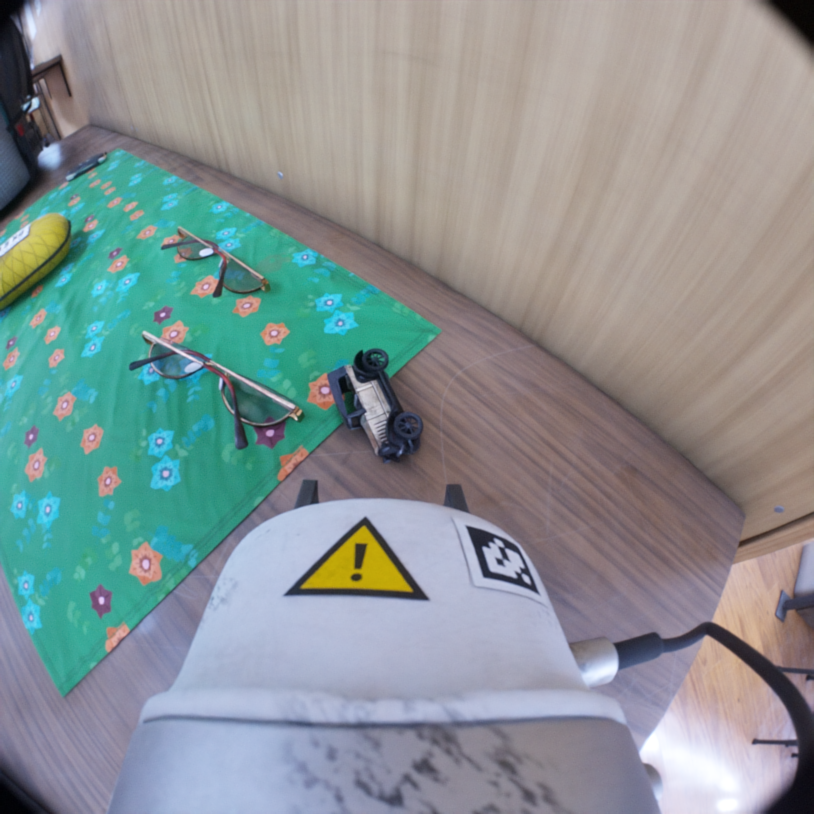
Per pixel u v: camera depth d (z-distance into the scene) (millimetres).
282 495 177
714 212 106
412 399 207
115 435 186
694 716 588
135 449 183
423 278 255
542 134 139
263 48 188
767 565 794
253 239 274
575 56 99
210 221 291
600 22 80
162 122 366
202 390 204
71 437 183
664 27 66
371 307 238
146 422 192
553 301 206
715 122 80
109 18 238
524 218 181
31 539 147
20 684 101
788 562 787
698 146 93
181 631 139
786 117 56
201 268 257
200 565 157
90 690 113
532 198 169
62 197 361
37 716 94
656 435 200
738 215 98
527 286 212
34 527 151
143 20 216
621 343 189
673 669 131
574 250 173
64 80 541
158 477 176
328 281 249
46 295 250
